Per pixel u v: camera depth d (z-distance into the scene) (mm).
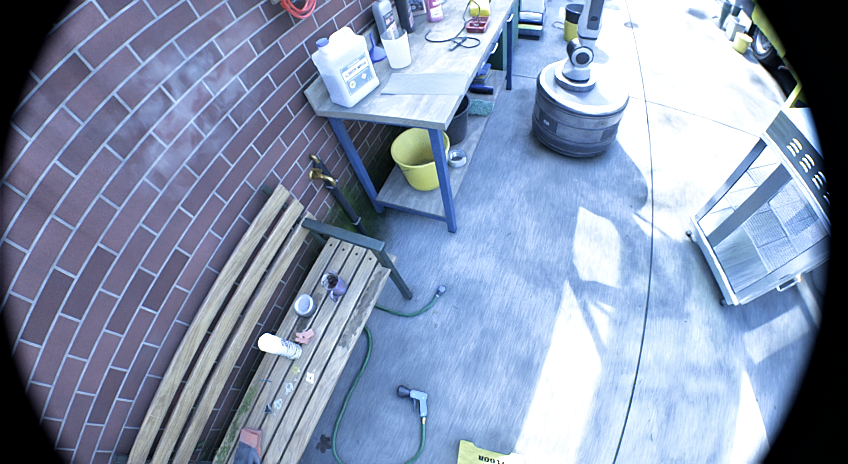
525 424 1212
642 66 2269
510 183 1880
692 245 1419
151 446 809
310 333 1159
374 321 1609
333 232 1176
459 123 1748
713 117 1831
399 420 1330
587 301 1428
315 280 1305
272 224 1224
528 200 1793
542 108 1738
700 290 1292
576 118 1576
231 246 1054
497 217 1777
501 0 1521
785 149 698
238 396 1230
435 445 1243
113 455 659
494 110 2251
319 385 1071
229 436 1012
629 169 1756
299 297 1219
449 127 1750
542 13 2729
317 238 1346
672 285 1349
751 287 978
